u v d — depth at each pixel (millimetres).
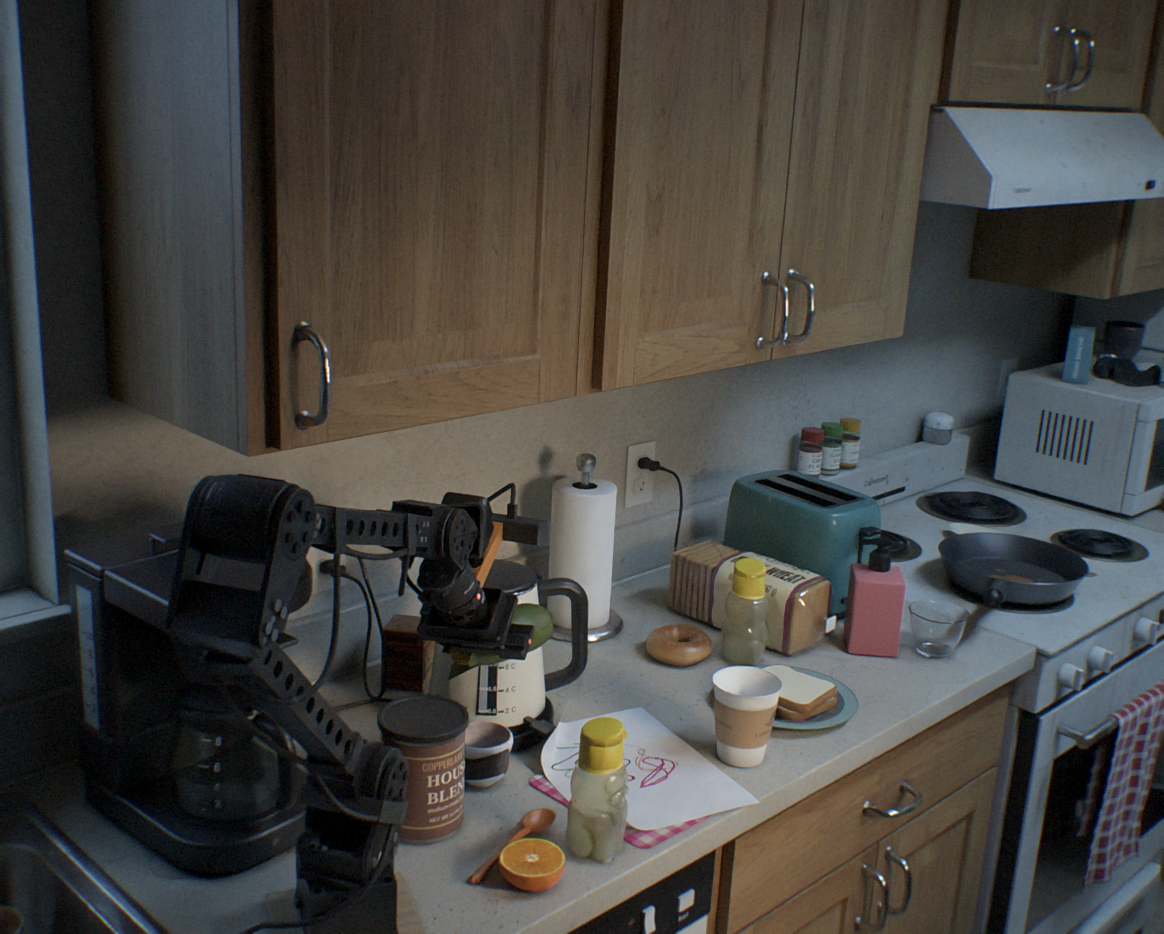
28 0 1421
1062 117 2374
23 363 1563
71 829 1515
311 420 1377
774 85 1810
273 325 1354
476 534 1489
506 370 1585
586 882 1468
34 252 1490
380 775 1317
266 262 1342
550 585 1766
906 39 2015
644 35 1613
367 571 1945
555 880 1436
